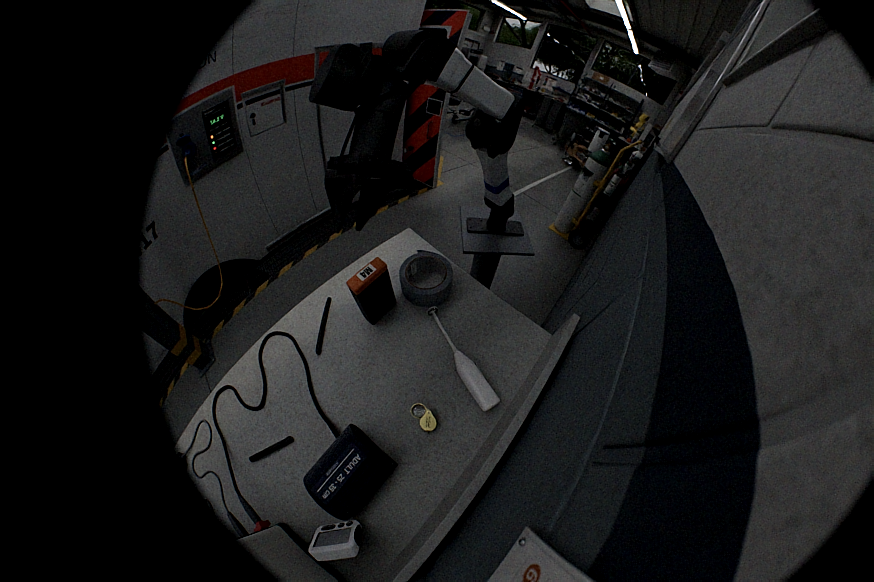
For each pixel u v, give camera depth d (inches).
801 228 2.23
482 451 10.39
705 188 8.07
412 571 3.41
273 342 9.16
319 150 38.53
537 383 11.91
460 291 18.38
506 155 18.25
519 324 18.45
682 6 43.61
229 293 25.35
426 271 18.32
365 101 5.92
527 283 66.77
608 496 2.98
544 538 3.10
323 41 17.72
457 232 69.73
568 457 5.44
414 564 3.74
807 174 2.17
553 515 3.65
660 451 3.03
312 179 41.74
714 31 47.64
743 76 7.37
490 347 16.33
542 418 9.94
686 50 90.37
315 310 12.22
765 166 3.91
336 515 4.50
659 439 3.23
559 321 29.88
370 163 7.07
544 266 73.78
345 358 11.55
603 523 2.45
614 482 3.20
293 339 10.03
